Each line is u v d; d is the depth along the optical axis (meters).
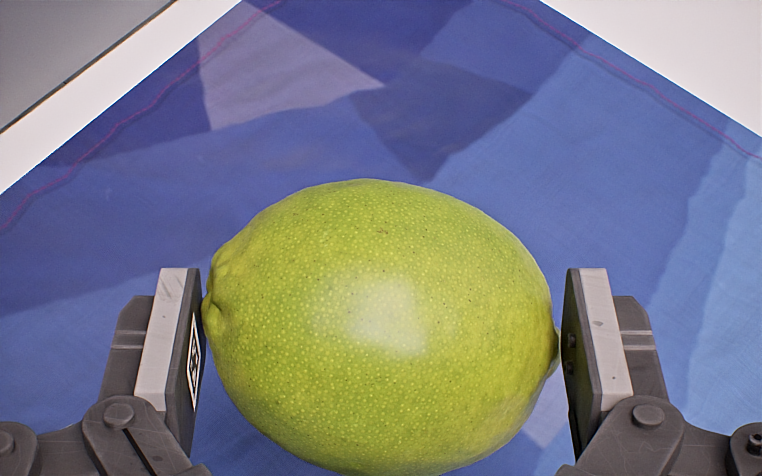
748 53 0.532
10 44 0.459
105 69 0.502
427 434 0.239
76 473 0.215
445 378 0.235
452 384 0.236
